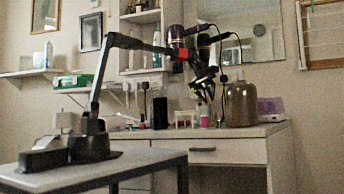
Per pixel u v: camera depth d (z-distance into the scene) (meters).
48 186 0.729
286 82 1.605
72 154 0.972
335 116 1.495
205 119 1.295
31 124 2.256
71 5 2.262
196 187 1.651
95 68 2.098
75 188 0.777
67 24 2.252
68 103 2.148
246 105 1.274
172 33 1.647
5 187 0.828
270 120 1.383
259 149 1.173
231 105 1.285
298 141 1.544
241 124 1.257
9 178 0.817
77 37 2.198
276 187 1.207
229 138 1.225
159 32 1.738
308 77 1.567
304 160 1.522
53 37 2.288
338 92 1.504
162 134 1.326
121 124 1.531
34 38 2.364
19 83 2.343
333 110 1.502
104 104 2.029
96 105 1.045
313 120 1.531
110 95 2.021
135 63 1.897
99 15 2.123
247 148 1.190
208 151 1.216
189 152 1.279
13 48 2.439
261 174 1.591
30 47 2.367
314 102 1.540
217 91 1.742
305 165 1.517
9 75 2.185
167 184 1.429
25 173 0.858
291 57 1.612
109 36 1.120
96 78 1.081
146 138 1.354
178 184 1.057
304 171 1.515
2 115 2.385
